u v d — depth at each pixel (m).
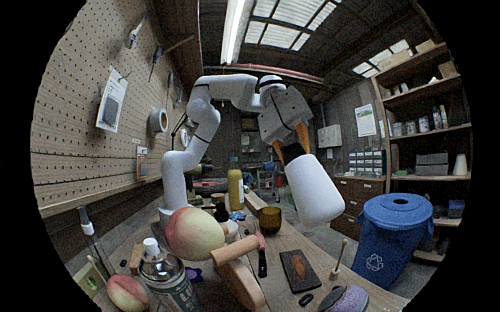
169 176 0.377
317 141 2.484
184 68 0.815
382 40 0.923
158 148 0.592
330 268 0.190
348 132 1.732
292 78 1.617
